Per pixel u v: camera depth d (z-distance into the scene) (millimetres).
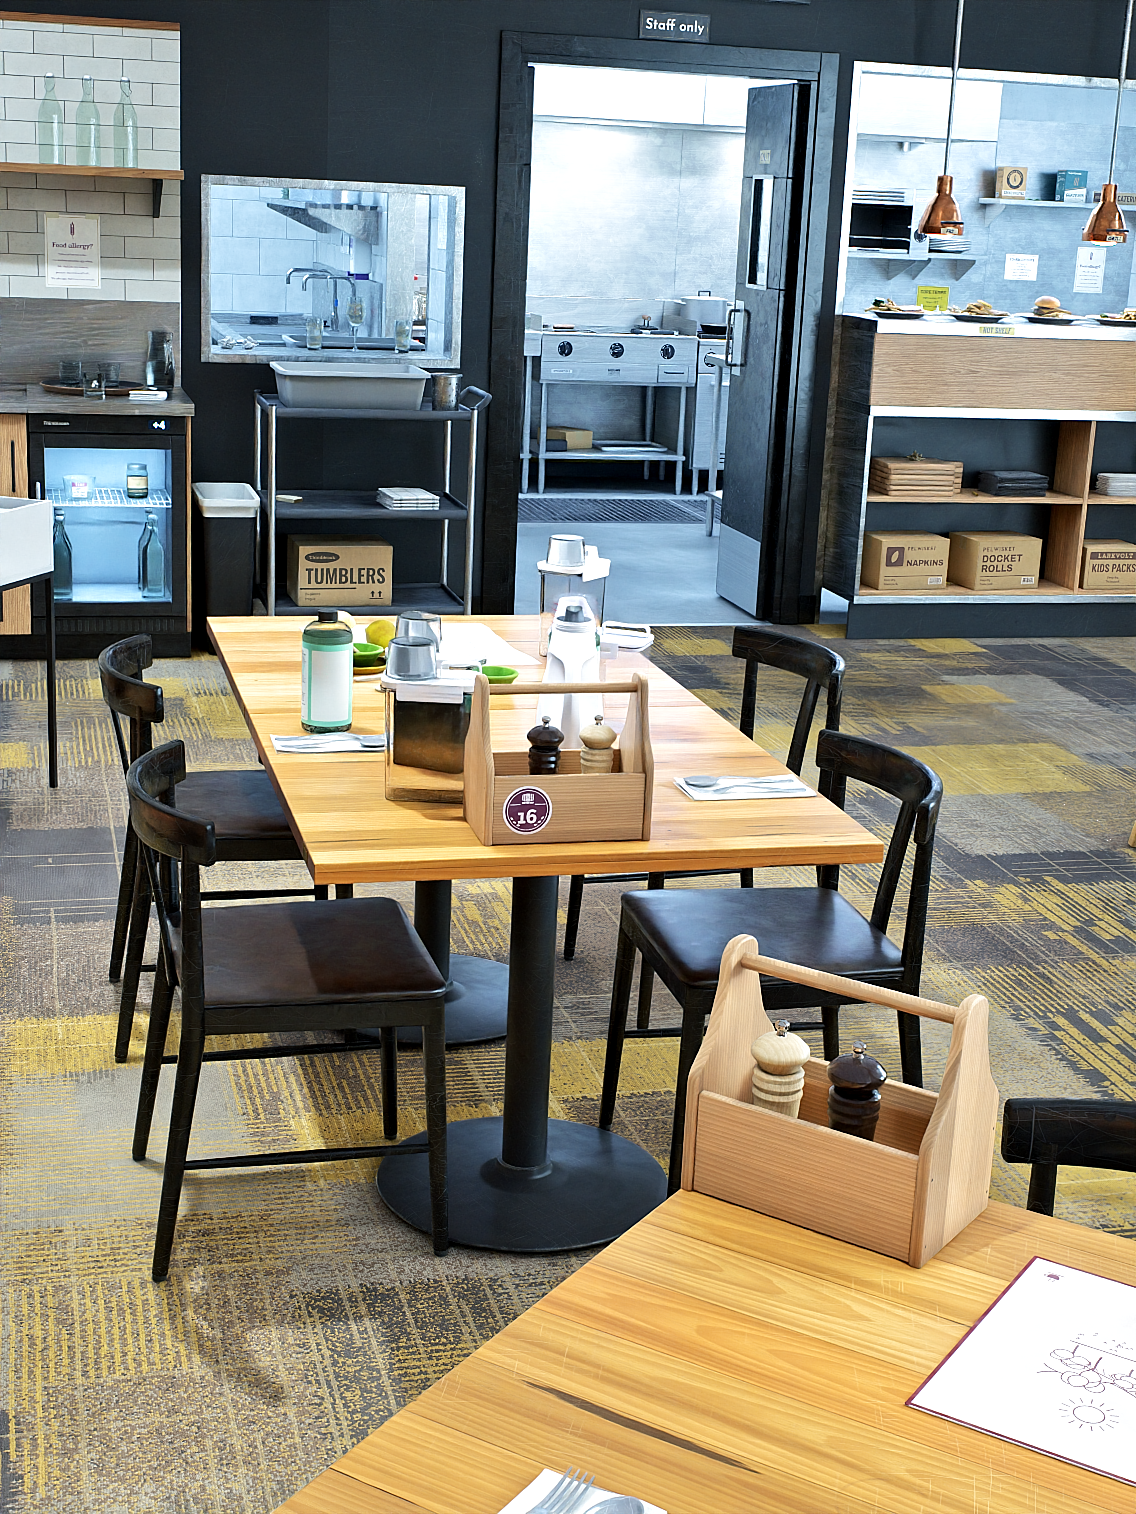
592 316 12256
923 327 7946
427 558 8051
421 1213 3440
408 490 7649
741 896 3704
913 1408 1651
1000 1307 1806
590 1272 1836
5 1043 4084
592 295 12341
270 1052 3633
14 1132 3710
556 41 7646
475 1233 3383
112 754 6137
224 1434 2850
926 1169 1843
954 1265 1878
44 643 7270
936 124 11532
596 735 3075
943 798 6096
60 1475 2743
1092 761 6591
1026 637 8463
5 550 5394
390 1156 3639
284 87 7462
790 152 8059
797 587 8457
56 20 7193
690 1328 1753
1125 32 8040
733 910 3628
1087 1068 4214
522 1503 1502
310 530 7907
